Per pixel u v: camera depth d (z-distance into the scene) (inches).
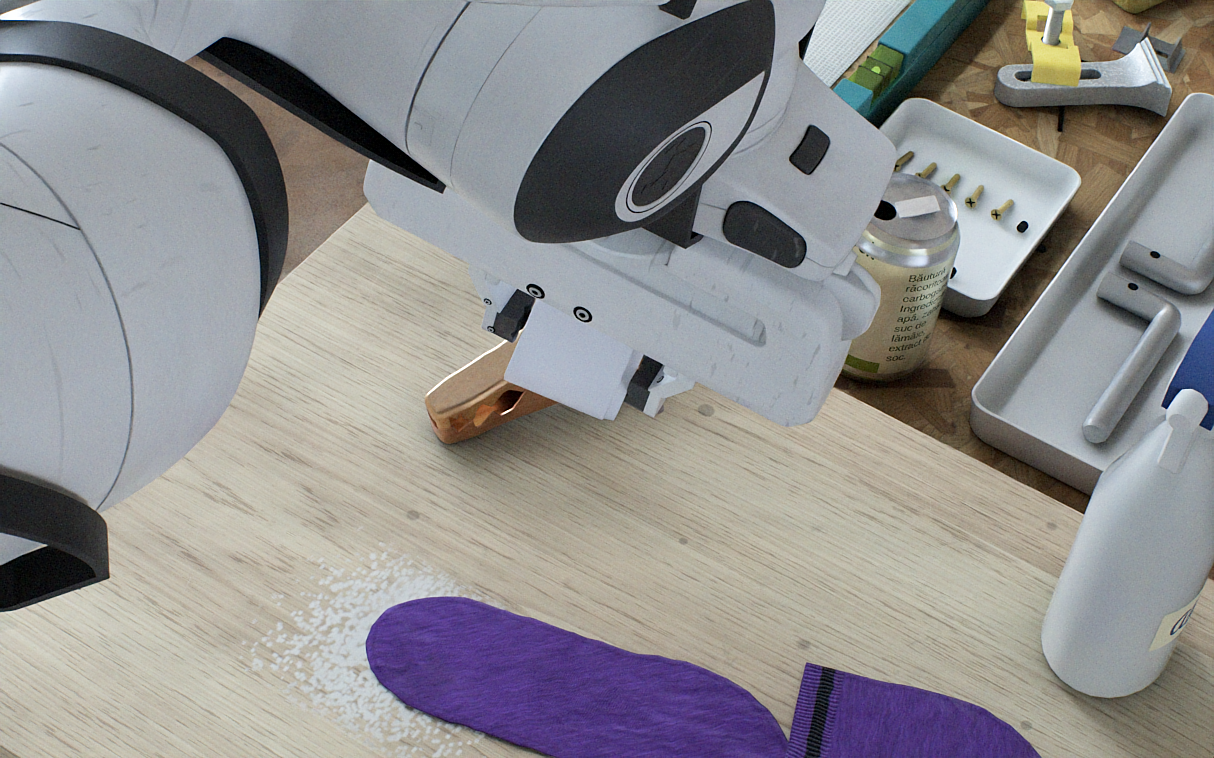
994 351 59.35
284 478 50.87
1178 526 46.13
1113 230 62.54
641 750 47.18
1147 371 58.56
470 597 49.34
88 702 46.52
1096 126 65.69
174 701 46.78
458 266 55.70
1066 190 63.02
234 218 24.86
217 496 50.33
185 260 24.01
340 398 52.56
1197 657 50.47
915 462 53.27
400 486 51.10
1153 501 46.07
